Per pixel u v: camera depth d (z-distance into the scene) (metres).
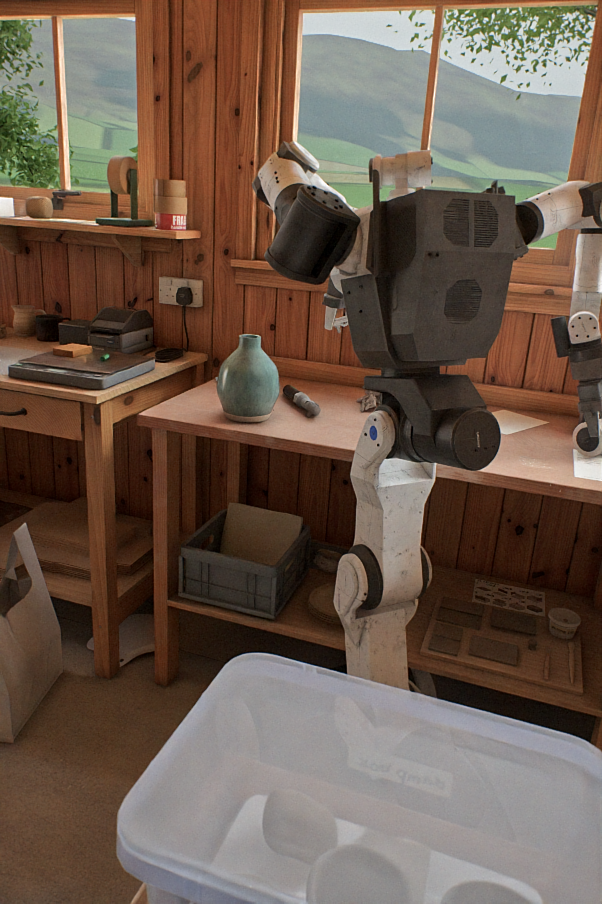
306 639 1.914
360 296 1.342
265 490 2.494
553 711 2.132
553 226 1.498
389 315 1.299
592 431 1.674
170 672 2.137
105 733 1.939
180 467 2.586
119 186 2.175
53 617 2.093
